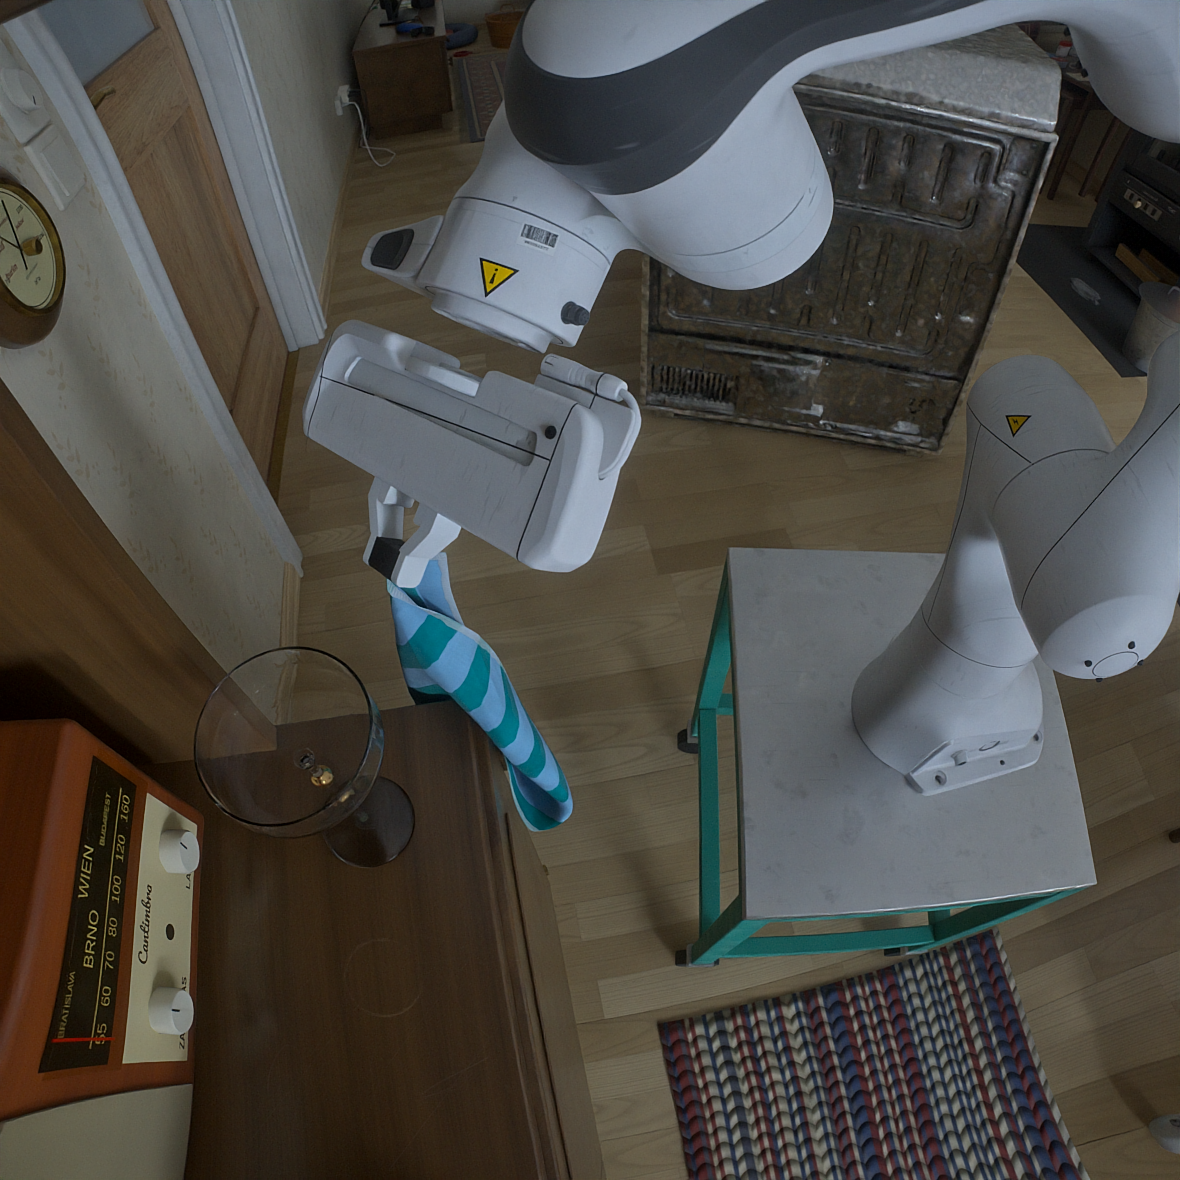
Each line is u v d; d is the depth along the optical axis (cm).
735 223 26.4
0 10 44.7
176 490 101.3
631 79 19.1
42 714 42.9
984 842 62.5
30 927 27.4
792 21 17.7
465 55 392.4
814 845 64.1
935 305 133.9
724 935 71.7
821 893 61.4
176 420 103.4
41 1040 26.2
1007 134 101.3
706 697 110.1
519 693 138.7
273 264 180.5
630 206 25.6
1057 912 106.8
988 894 59.5
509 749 53.3
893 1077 94.0
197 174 137.6
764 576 81.7
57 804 31.3
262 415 174.6
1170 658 134.5
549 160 22.8
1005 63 95.0
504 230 31.0
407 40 263.5
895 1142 87.9
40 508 28.4
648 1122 93.5
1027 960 102.7
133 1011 32.9
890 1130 89.0
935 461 170.0
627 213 26.6
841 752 69.3
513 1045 40.3
